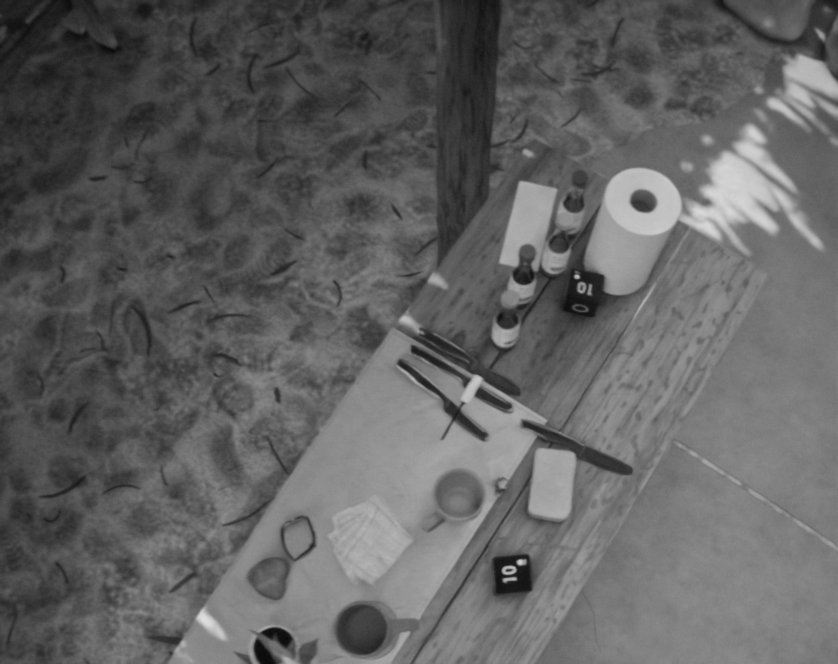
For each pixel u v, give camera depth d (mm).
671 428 1383
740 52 2570
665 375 1396
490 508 1365
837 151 2520
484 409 1384
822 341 2427
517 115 2531
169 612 2321
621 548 2341
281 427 2391
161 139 2526
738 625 2312
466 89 1411
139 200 2496
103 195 2500
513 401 1386
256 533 1356
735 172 2504
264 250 2467
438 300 1414
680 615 2316
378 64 2559
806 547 2342
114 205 2495
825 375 2412
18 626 2314
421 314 1410
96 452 2387
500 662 1332
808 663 2297
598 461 1371
